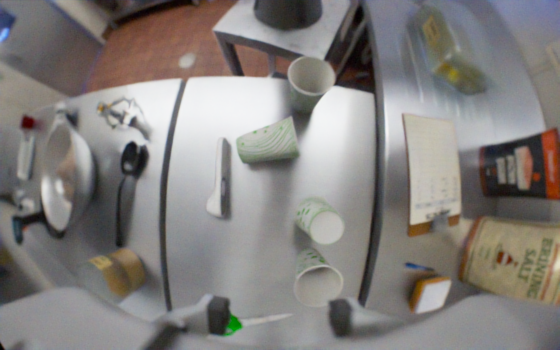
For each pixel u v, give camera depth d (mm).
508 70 286
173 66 1295
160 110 355
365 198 357
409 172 363
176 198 340
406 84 388
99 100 349
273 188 351
